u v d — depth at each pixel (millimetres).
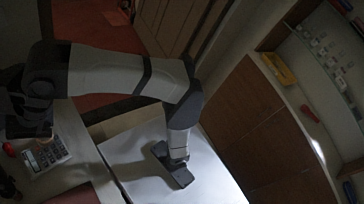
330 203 1012
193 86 280
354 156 971
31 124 304
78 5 1679
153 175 715
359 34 511
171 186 729
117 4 1746
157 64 264
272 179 1331
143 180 699
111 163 673
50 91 213
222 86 1282
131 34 1798
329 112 990
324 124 1058
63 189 580
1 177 462
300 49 921
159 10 1345
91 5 1740
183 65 289
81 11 1669
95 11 1732
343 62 755
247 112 1233
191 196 747
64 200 559
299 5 632
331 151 1017
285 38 945
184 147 549
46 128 347
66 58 222
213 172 806
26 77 182
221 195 793
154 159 731
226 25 1047
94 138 1417
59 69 193
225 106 1360
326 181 981
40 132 338
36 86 197
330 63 729
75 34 1569
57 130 611
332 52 774
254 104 1155
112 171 675
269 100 1053
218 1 914
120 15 1822
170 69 273
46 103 226
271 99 1039
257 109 1157
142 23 1645
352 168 894
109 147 683
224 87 1273
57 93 229
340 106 911
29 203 532
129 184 678
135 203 671
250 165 1448
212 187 787
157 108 1664
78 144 627
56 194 569
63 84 217
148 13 1492
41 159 555
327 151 994
